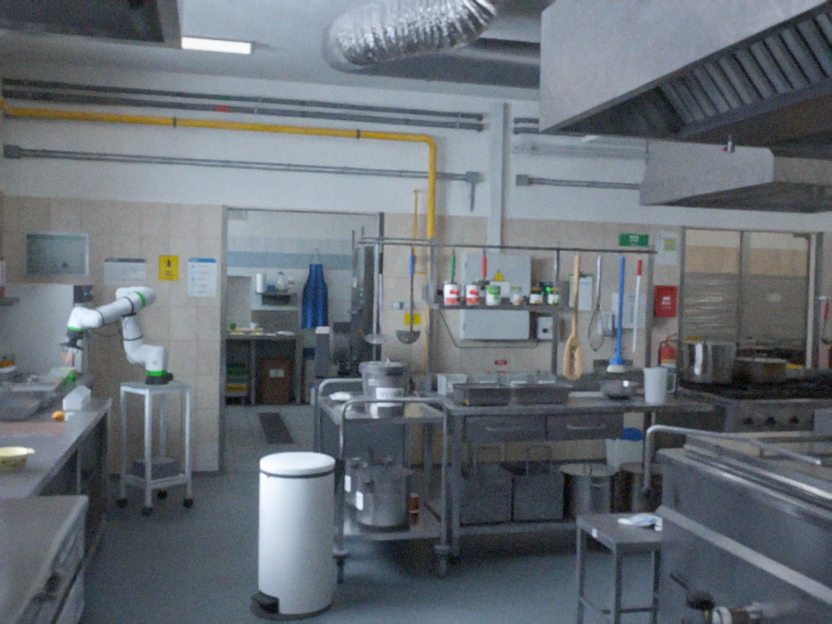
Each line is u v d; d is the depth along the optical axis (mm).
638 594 4180
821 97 2462
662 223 7382
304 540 3786
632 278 7328
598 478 4805
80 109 6184
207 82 6396
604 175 7229
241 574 4338
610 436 4724
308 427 8801
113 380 6312
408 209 6819
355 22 3982
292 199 6588
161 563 4478
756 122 2844
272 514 3797
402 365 4425
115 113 6244
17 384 4501
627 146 7270
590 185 7176
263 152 6519
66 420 3947
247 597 4023
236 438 8093
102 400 4620
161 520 5278
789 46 2453
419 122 6729
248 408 10028
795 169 4351
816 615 2481
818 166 4384
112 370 6308
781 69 2572
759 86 2672
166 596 4013
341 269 11127
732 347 5335
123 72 6247
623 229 7288
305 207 6615
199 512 5480
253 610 3846
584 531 3679
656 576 3761
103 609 3838
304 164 6600
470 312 6801
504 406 4600
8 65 6055
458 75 4582
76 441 3510
